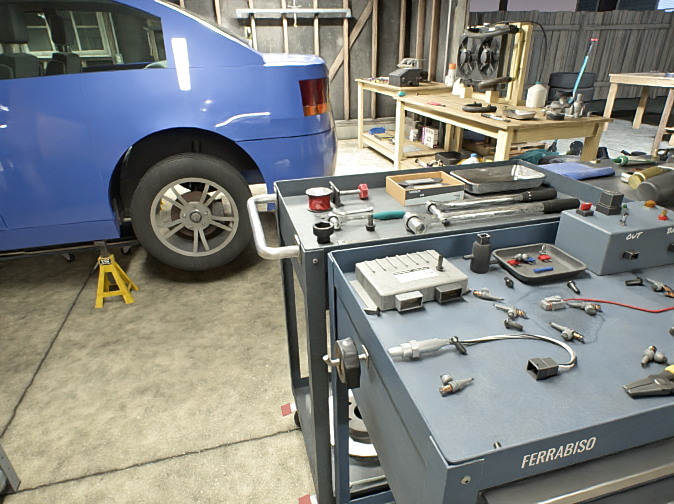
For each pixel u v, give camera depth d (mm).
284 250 824
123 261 2762
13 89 1806
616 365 555
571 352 571
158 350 1935
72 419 1581
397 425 516
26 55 2127
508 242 860
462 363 564
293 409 1463
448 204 1069
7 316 2210
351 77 5965
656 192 1022
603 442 425
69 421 1573
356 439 1285
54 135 1876
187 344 1971
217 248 2325
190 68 1965
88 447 1468
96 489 1326
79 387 1731
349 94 6057
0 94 1798
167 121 1971
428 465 417
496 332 623
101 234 2138
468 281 758
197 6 5157
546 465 416
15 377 1792
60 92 1848
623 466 434
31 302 2329
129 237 2821
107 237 2158
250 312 2199
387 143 4969
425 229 928
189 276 2562
